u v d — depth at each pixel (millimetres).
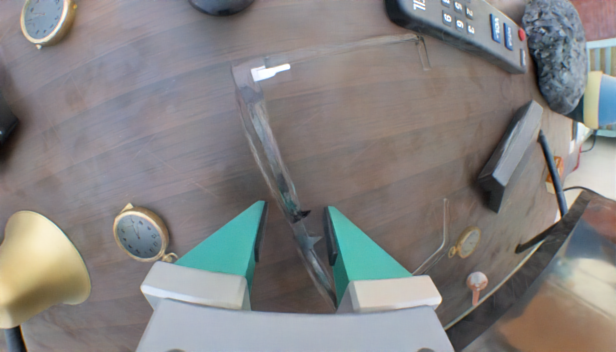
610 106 132
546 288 97
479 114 146
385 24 108
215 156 101
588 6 676
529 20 128
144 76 81
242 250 68
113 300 99
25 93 56
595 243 103
